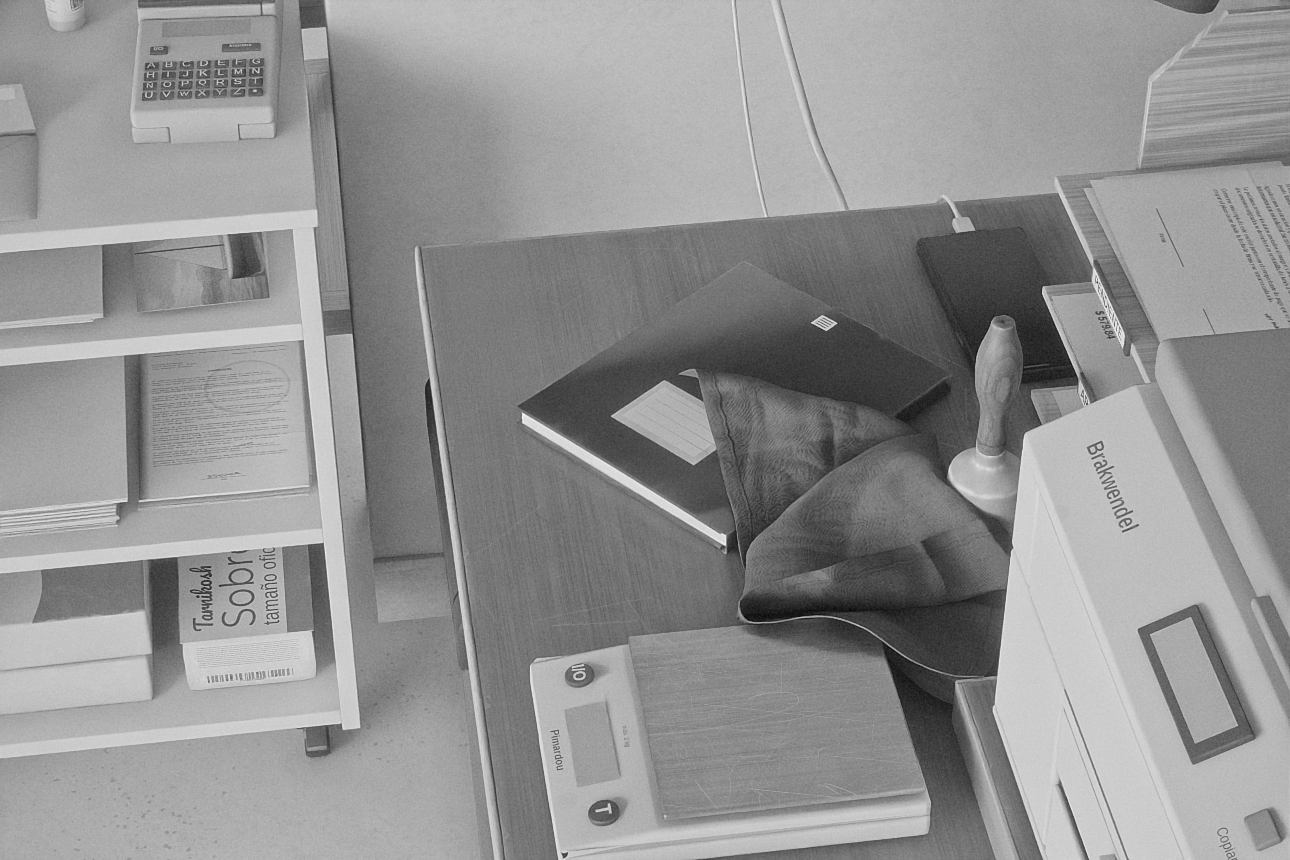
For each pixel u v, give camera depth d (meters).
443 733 2.511
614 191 2.367
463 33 2.249
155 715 2.403
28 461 2.276
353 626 2.620
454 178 2.336
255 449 2.337
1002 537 1.543
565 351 1.736
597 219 2.383
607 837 1.388
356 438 2.838
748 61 2.304
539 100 2.299
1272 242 1.531
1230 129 1.587
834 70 2.321
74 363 2.378
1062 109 2.379
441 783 2.463
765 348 1.712
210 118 2.126
